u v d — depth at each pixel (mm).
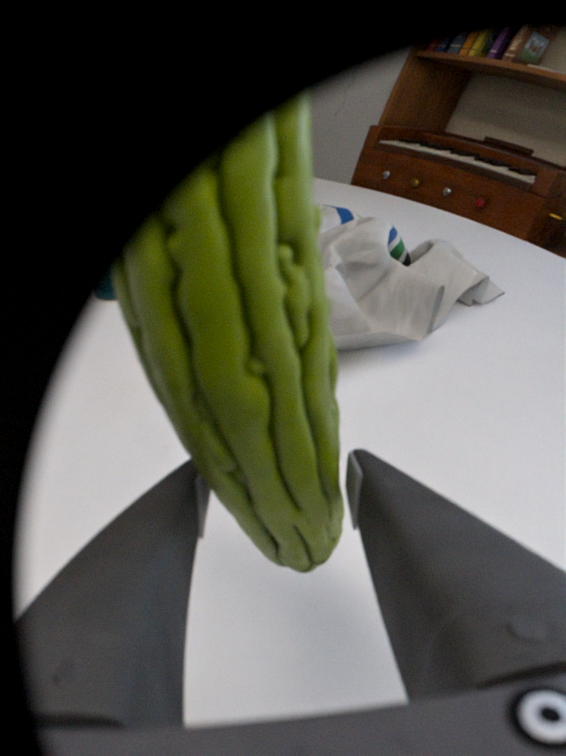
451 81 758
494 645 63
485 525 94
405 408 278
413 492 101
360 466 112
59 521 138
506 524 256
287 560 128
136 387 198
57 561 130
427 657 69
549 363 378
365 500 104
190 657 149
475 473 269
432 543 82
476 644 63
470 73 775
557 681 51
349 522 217
